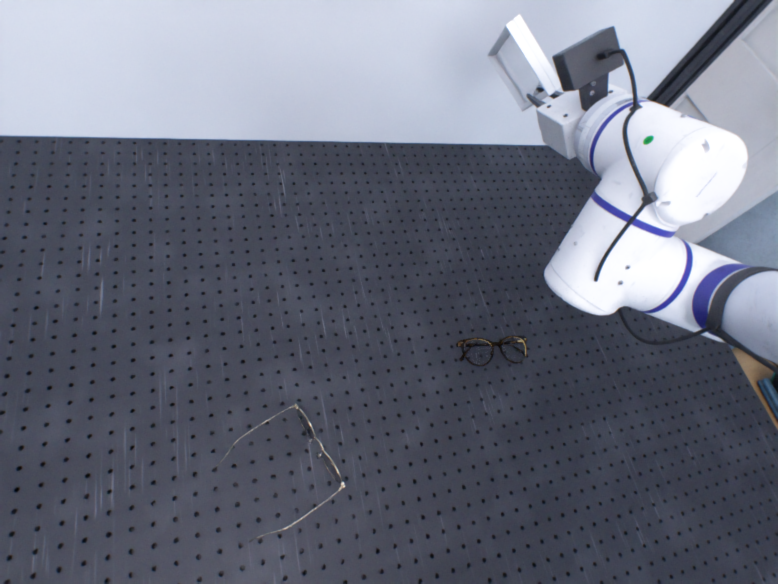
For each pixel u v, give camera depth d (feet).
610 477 2.545
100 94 2.490
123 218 2.527
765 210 4.640
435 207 3.159
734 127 4.227
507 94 3.186
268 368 2.343
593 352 2.921
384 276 2.786
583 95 1.893
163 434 2.080
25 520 1.814
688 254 1.731
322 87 2.781
